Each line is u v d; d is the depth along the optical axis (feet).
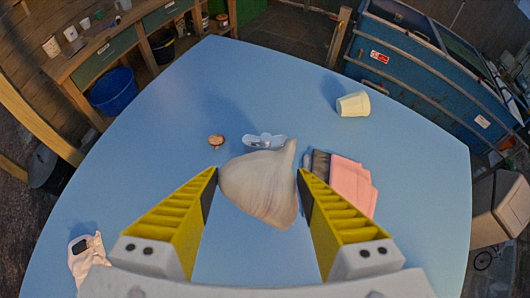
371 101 2.219
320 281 1.322
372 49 5.020
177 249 0.232
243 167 0.463
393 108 2.199
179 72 2.320
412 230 1.504
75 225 1.345
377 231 0.263
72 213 1.394
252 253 1.414
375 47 4.917
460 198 1.651
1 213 3.095
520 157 5.600
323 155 1.799
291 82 2.275
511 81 4.186
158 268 0.185
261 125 1.960
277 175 0.464
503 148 4.612
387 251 0.211
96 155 1.718
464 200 1.639
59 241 1.232
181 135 1.872
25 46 1.885
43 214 3.584
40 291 0.901
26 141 4.730
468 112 4.460
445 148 1.969
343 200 0.353
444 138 2.045
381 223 1.542
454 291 1.168
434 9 6.007
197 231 0.328
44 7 1.836
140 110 2.013
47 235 1.225
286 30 7.894
